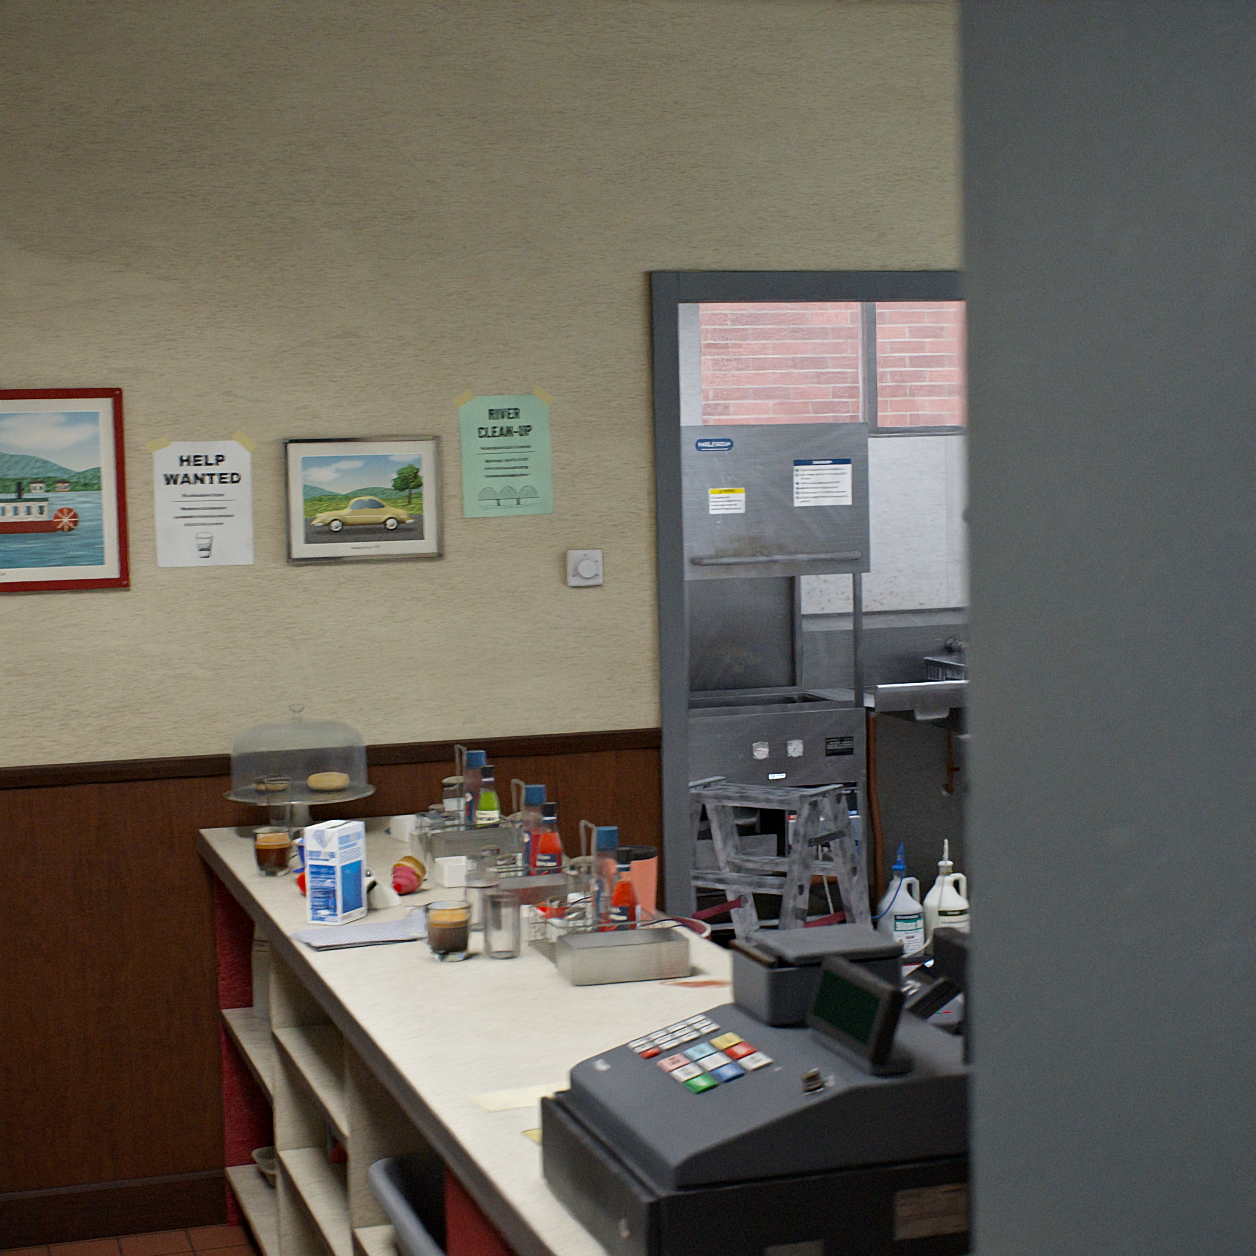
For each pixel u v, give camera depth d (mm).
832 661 8536
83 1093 5364
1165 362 1032
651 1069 2633
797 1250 2390
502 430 5549
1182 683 1031
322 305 5408
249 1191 5248
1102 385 1088
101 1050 5370
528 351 5556
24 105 5190
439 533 5503
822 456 7791
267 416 5388
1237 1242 1007
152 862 5376
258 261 5360
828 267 5760
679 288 5640
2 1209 5315
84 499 5268
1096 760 1110
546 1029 3458
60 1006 5337
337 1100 4107
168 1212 5424
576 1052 3323
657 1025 3466
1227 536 990
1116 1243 1112
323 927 4239
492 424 5541
